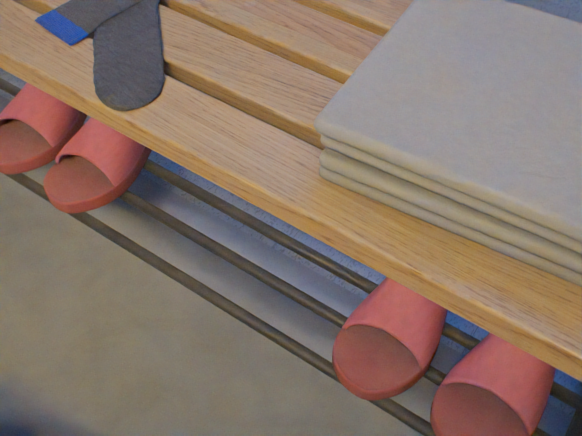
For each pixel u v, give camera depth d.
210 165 0.587
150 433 0.901
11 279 1.054
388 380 0.756
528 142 0.505
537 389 0.715
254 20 0.706
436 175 0.494
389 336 0.794
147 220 1.121
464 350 0.967
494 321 0.496
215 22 0.719
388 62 0.564
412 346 0.754
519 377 0.715
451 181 0.490
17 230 1.113
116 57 0.666
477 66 0.559
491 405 0.740
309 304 0.850
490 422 0.727
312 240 1.090
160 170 0.991
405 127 0.517
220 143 0.598
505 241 0.502
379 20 0.703
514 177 0.484
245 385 0.940
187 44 0.684
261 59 0.667
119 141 0.942
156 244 1.091
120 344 0.982
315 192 0.562
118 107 0.623
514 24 0.592
